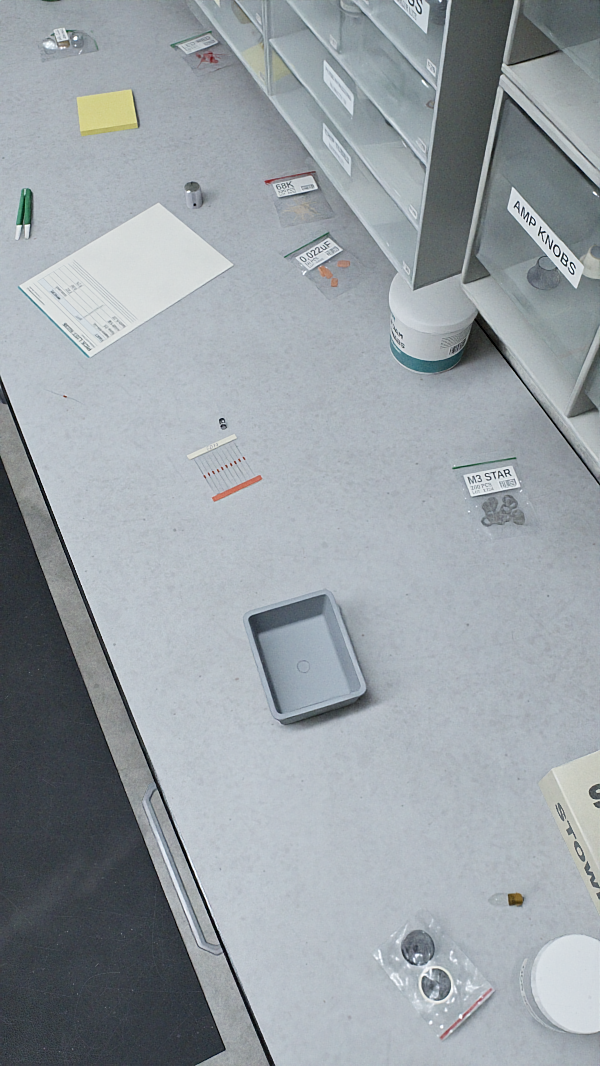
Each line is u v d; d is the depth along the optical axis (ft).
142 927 4.907
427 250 2.407
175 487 2.918
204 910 4.959
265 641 2.638
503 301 2.306
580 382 2.001
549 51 1.796
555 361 2.208
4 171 3.692
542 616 2.677
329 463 2.954
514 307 2.296
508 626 2.663
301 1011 2.172
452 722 2.524
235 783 2.449
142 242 3.463
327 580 2.746
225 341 3.216
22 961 4.826
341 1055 2.123
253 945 2.248
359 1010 2.171
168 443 3.003
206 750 2.495
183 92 3.929
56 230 3.511
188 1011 4.698
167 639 2.659
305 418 3.044
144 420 3.050
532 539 2.805
